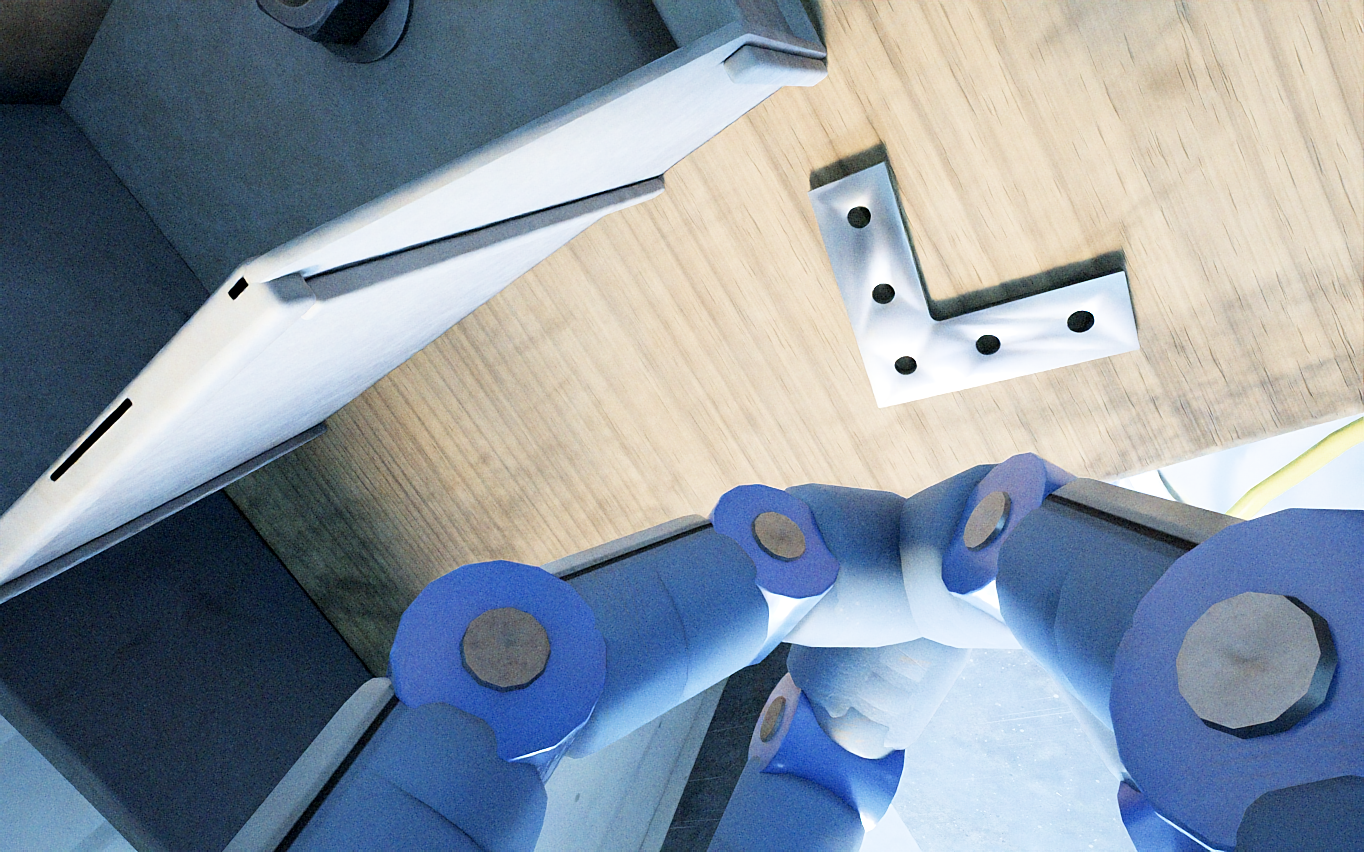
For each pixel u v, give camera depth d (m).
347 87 0.199
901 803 1.446
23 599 0.252
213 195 0.236
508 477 0.249
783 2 0.151
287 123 0.212
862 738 0.087
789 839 0.085
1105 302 0.153
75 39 0.222
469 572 0.059
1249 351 0.151
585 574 0.064
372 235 0.083
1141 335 0.157
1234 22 0.130
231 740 0.284
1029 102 0.146
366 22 0.181
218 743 0.280
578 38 0.170
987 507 0.067
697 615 0.065
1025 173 0.152
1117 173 0.146
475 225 0.110
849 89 0.157
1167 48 0.135
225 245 0.245
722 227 0.181
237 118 0.218
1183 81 0.136
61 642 0.256
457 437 0.250
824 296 0.179
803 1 0.153
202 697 0.282
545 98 0.179
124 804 0.253
